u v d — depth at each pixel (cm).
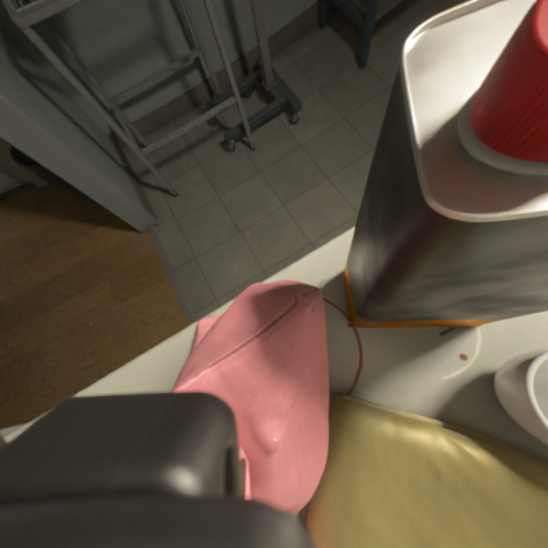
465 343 22.3
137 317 139.3
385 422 19.2
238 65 178.4
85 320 144.0
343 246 27.0
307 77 174.6
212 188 160.0
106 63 150.6
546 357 16.4
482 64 7.6
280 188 150.9
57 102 132.1
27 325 148.9
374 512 17.9
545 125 5.5
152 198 165.4
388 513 18.0
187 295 138.4
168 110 178.0
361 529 17.8
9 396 136.9
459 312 16.7
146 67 158.4
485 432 20.4
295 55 182.6
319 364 15.4
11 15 91.2
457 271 9.4
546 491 16.9
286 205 146.2
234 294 133.6
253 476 12.9
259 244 141.0
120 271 151.1
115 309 143.2
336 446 19.3
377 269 11.9
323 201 142.6
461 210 6.4
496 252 8.0
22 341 146.0
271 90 159.6
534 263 8.9
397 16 174.5
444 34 8.2
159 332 134.1
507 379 17.8
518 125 5.8
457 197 6.5
